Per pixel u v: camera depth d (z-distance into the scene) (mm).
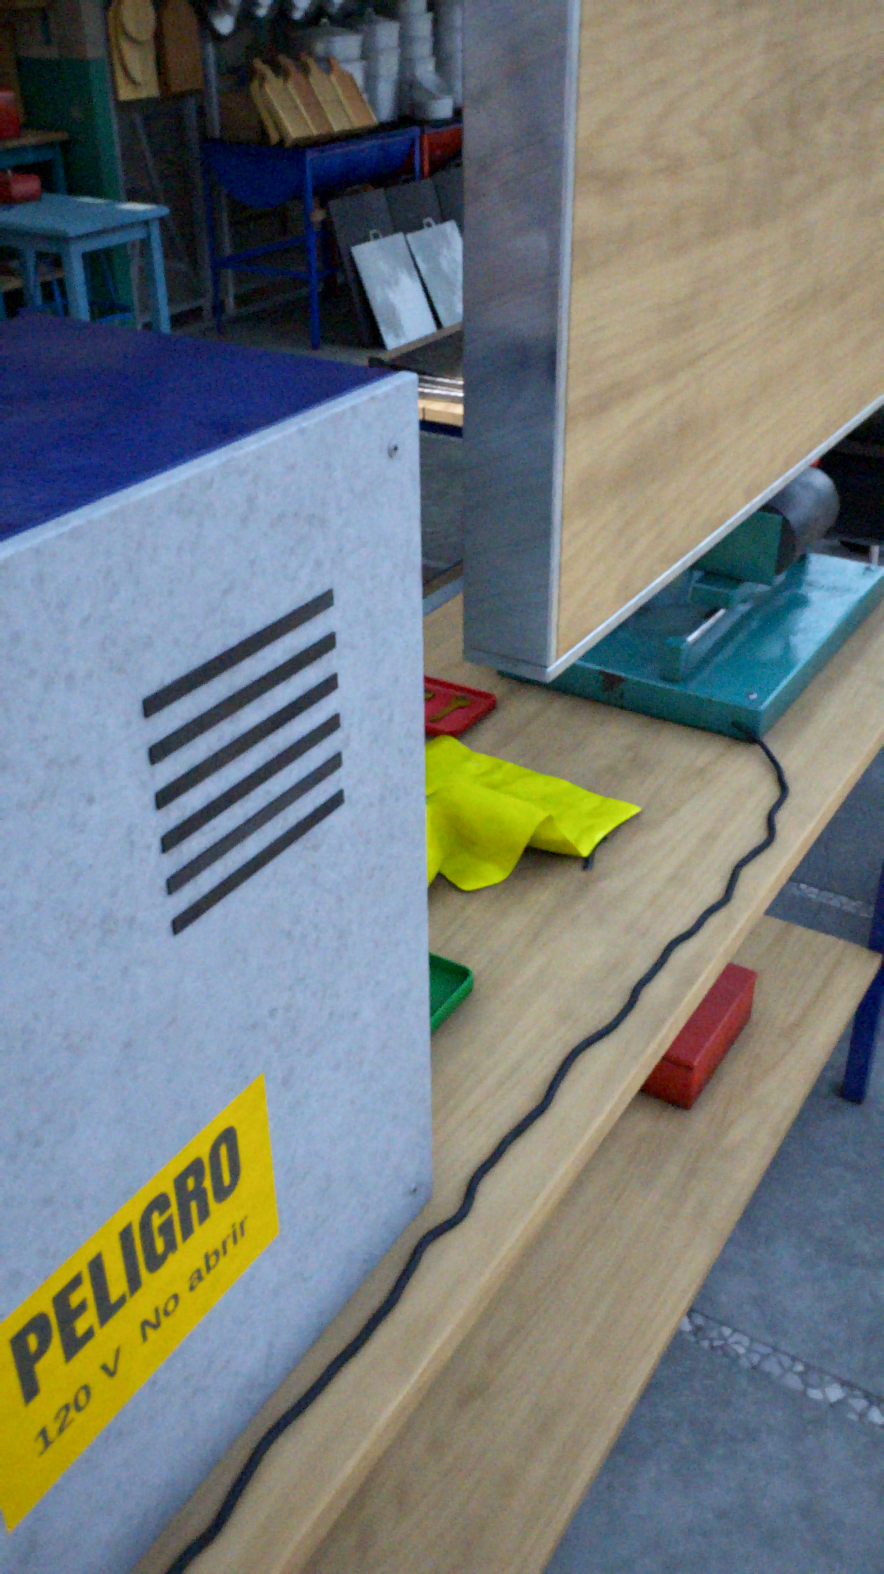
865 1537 1668
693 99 792
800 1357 1874
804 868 2838
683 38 761
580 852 1318
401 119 6811
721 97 823
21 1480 643
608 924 1230
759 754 1479
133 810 584
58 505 528
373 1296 899
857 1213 2081
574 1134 1017
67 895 563
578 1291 1603
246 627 617
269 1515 777
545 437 763
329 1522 795
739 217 895
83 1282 643
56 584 513
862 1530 1675
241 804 649
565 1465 1424
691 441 927
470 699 1577
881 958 2116
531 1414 1472
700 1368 1861
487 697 1577
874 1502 1704
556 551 796
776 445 1077
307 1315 850
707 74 799
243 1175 740
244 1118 725
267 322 6798
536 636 825
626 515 867
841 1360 1870
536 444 768
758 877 1288
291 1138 774
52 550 507
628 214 761
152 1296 696
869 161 1085
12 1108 569
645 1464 1747
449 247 6751
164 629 570
